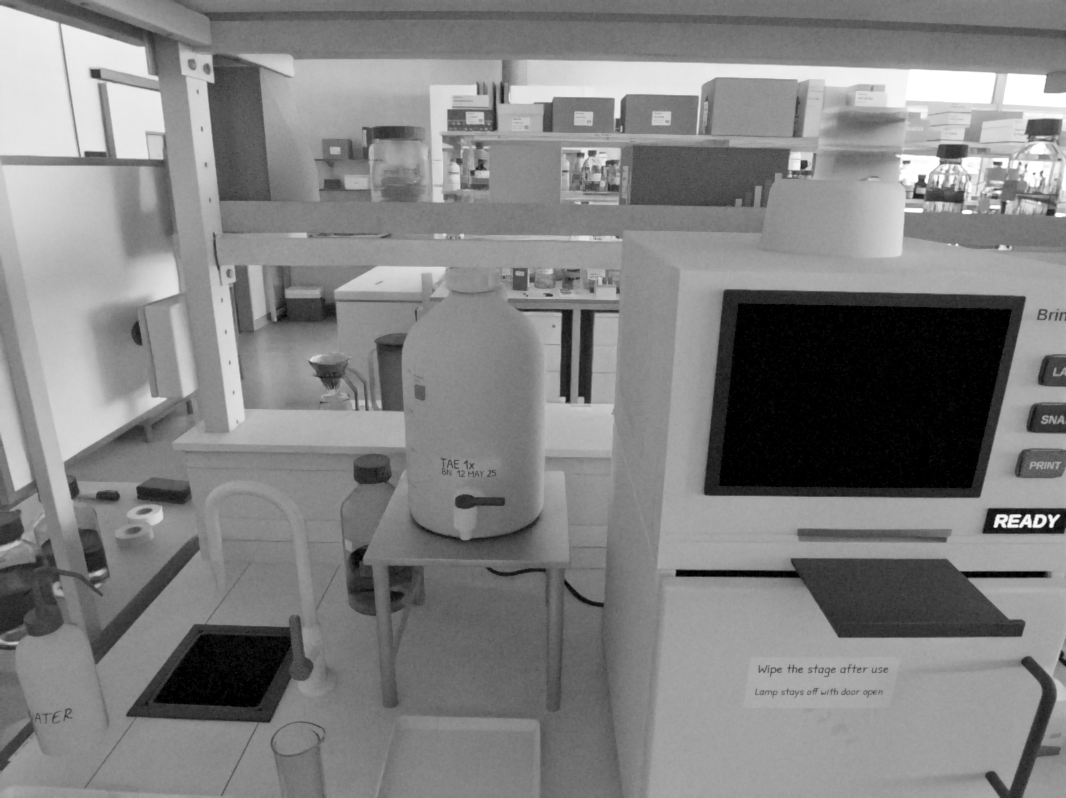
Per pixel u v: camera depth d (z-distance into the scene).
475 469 0.754
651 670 0.552
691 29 0.906
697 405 0.481
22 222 0.807
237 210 1.028
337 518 1.096
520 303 3.585
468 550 0.763
